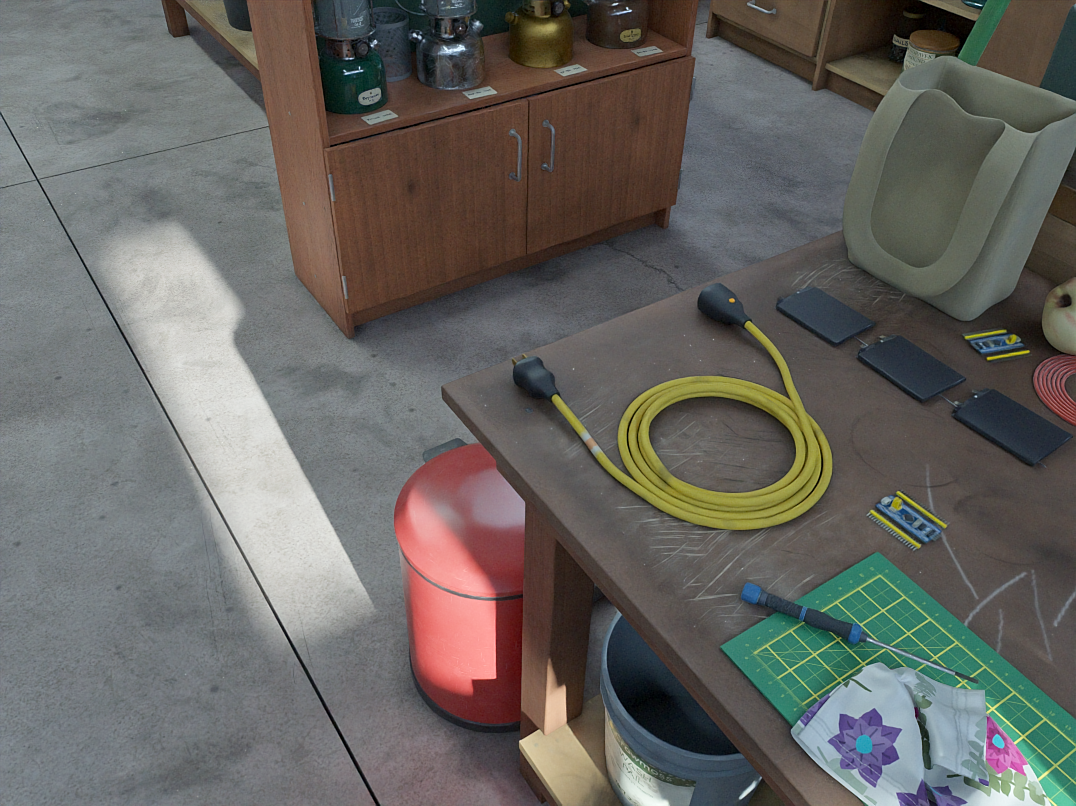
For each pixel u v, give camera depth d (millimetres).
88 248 2588
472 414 930
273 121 2200
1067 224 1108
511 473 885
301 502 1913
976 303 1041
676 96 2434
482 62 2181
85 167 2924
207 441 2039
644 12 2345
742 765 1087
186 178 2889
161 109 3238
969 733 658
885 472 883
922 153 1025
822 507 848
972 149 975
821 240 1186
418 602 1403
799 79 3549
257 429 2070
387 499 1924
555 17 2228
